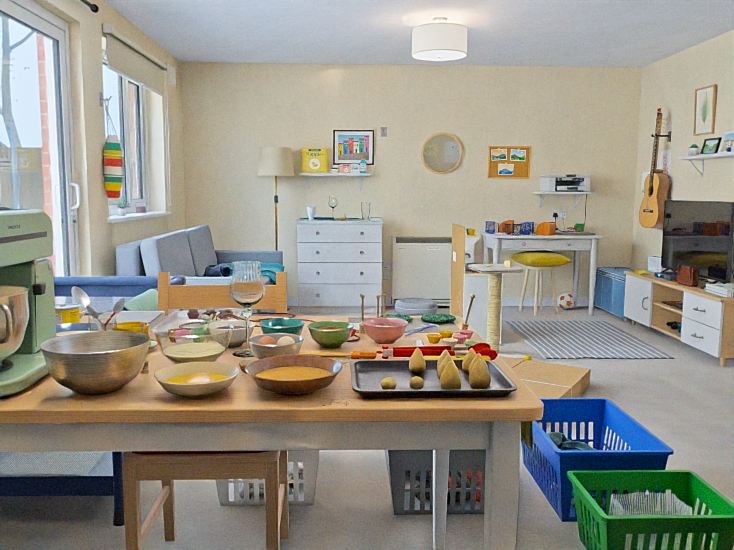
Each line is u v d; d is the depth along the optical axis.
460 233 5.061
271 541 1.781
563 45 5.473
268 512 1.770
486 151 6.463
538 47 5.554
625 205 6.567
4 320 1.258
